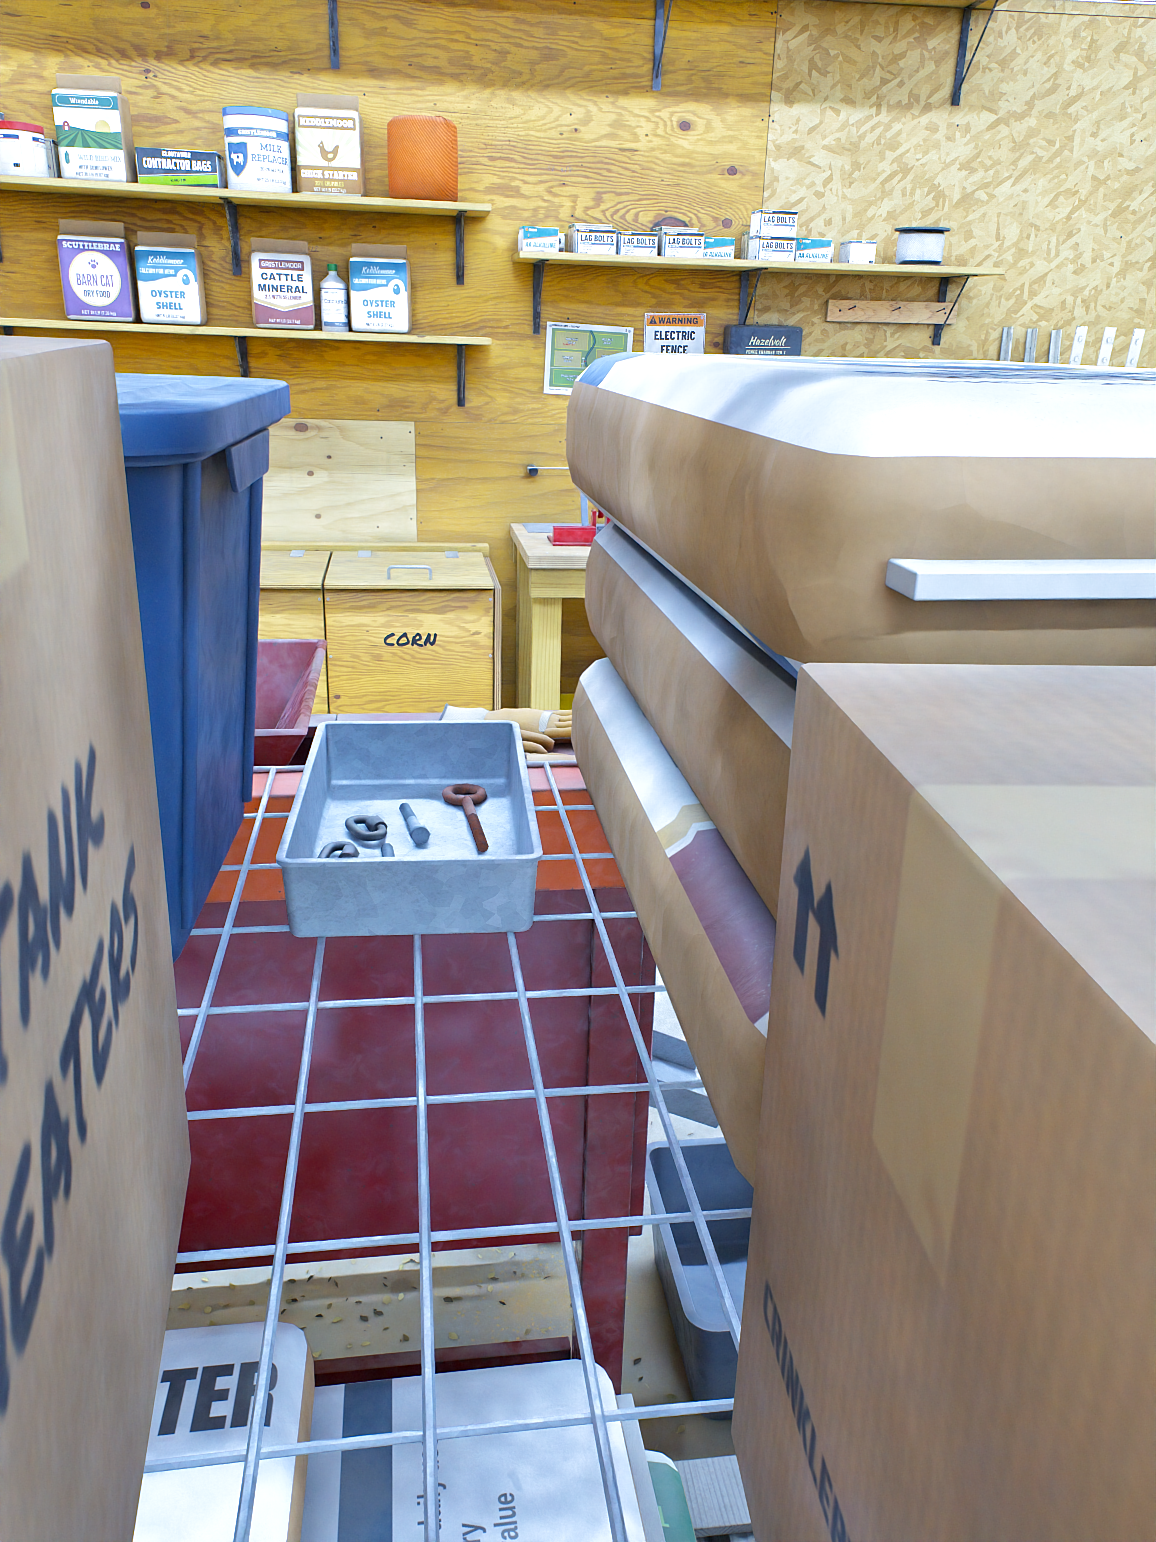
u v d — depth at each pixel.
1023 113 3.906
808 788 0.351
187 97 3.566
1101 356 3.733
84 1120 0.369
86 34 3.484
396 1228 1.514
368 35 3.578
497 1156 1.499
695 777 0.667
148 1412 0.455
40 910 0.329
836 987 0.325
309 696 1.463
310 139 3.539
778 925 0.388
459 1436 0.469
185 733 0.736
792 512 0.453
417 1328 1.967
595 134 3.747
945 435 0.431
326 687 3.602
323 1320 1.978
